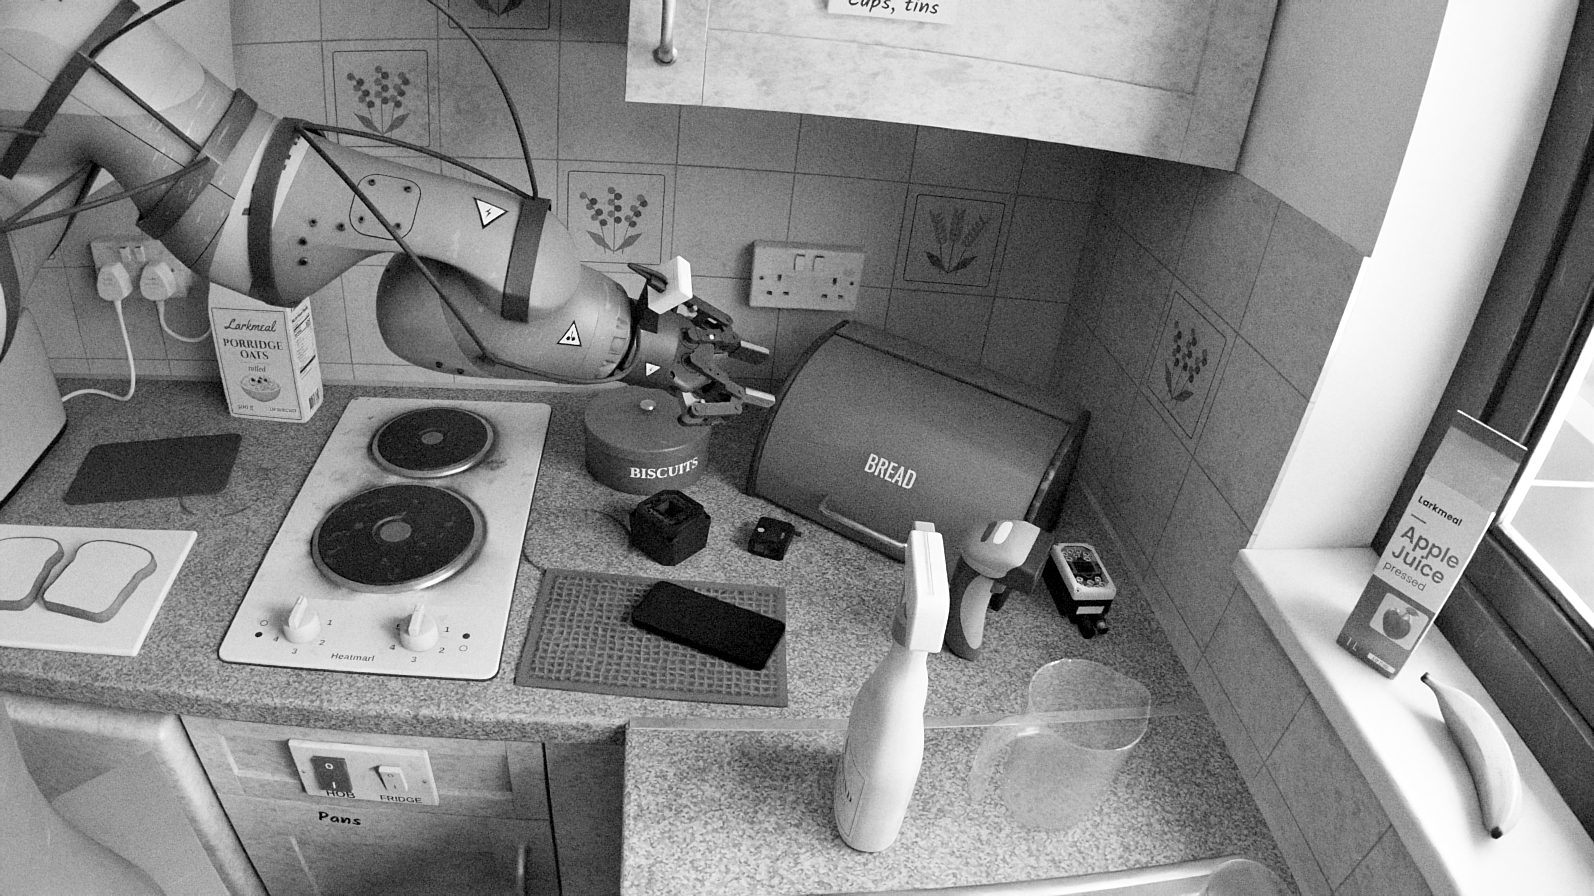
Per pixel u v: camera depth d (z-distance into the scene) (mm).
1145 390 1073
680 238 1199
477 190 663
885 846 722
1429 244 684
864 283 1257
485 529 1018
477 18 1016
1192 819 772
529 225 666
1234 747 843
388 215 620
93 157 522
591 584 967
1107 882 708
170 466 1047
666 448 1085
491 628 892
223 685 783
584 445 1194
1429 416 788
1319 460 803
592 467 1129
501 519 1038
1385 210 667
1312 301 760
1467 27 577
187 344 1203
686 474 1124
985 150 1164
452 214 638
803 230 1208
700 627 917
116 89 497
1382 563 686
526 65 1055
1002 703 884
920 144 1154
